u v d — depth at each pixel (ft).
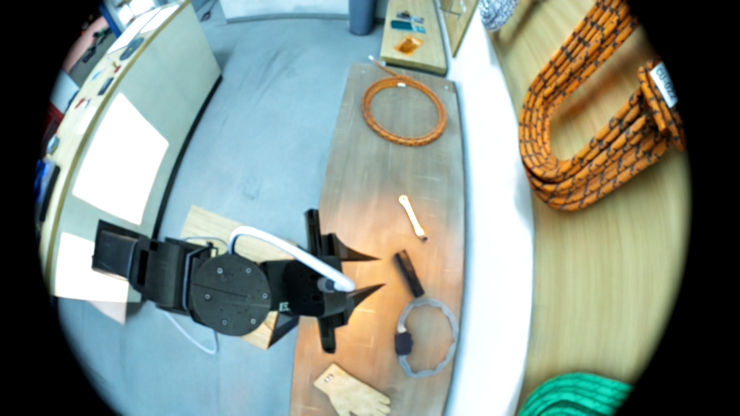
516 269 1.505
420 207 2.444
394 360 1.928
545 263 1.143
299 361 1.868
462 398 1.629
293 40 6.696
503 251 1.730
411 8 4.306
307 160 5.227
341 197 2.424
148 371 3.191
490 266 1.885
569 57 0.702
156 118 3.740
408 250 2.291
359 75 3.013
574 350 0.716
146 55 2.855
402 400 1.782
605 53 0.503
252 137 5.350
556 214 1.117
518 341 1.243
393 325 2.045
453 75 3.419
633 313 0.457
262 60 6.308
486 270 1.938
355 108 2.808
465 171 2.757
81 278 1.975
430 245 2.319
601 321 0.620
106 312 3.445
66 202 1.729
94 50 7.484
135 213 3.525
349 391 1.753
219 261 0.498
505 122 1.893
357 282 2.162
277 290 0.718
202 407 3.156
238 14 6.828
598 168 0.610
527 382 0.941
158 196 4.249
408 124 2.780
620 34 0.386
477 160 2.451
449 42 3.449
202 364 3.554
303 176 5.096
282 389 3.603
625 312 0.502
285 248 0.441
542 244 1.206
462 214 2.449
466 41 2.841
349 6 5.974
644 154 0.397
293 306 0.606
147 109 3.395
